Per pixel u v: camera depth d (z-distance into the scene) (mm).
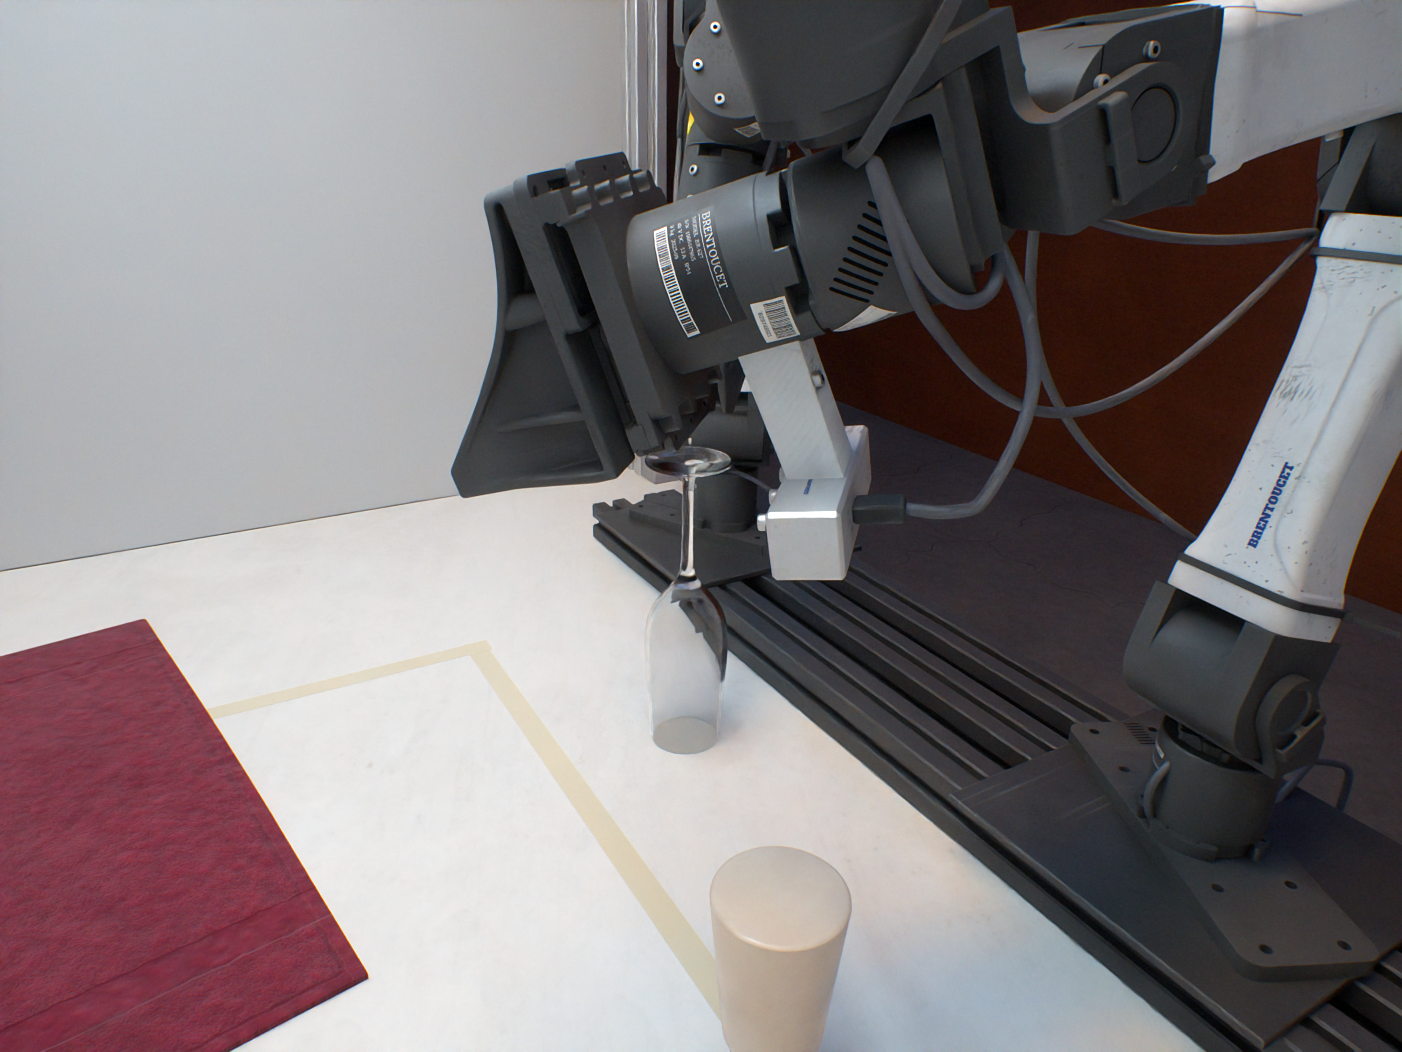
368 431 1081
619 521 970
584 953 517
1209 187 2860
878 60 255
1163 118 292
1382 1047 426
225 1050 457
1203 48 298
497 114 1036
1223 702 458
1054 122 273
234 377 992
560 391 337
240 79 907
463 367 1112
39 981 489
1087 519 3225
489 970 505
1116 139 279
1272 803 506
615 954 517
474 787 646
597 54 1069
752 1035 413
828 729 707
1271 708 452
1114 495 3343
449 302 1078
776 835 607
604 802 634
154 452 977
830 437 328
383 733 702
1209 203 2868
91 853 575
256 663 790
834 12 247
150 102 878
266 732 700
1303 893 491
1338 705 2180
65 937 516
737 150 575
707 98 502
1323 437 441
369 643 824
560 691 758
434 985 496
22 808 612
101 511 971
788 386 325
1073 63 285
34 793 626
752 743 698
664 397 317
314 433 1052
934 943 528
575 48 1054
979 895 562
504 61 1021
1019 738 641
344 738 695
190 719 706
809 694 731
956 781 597
